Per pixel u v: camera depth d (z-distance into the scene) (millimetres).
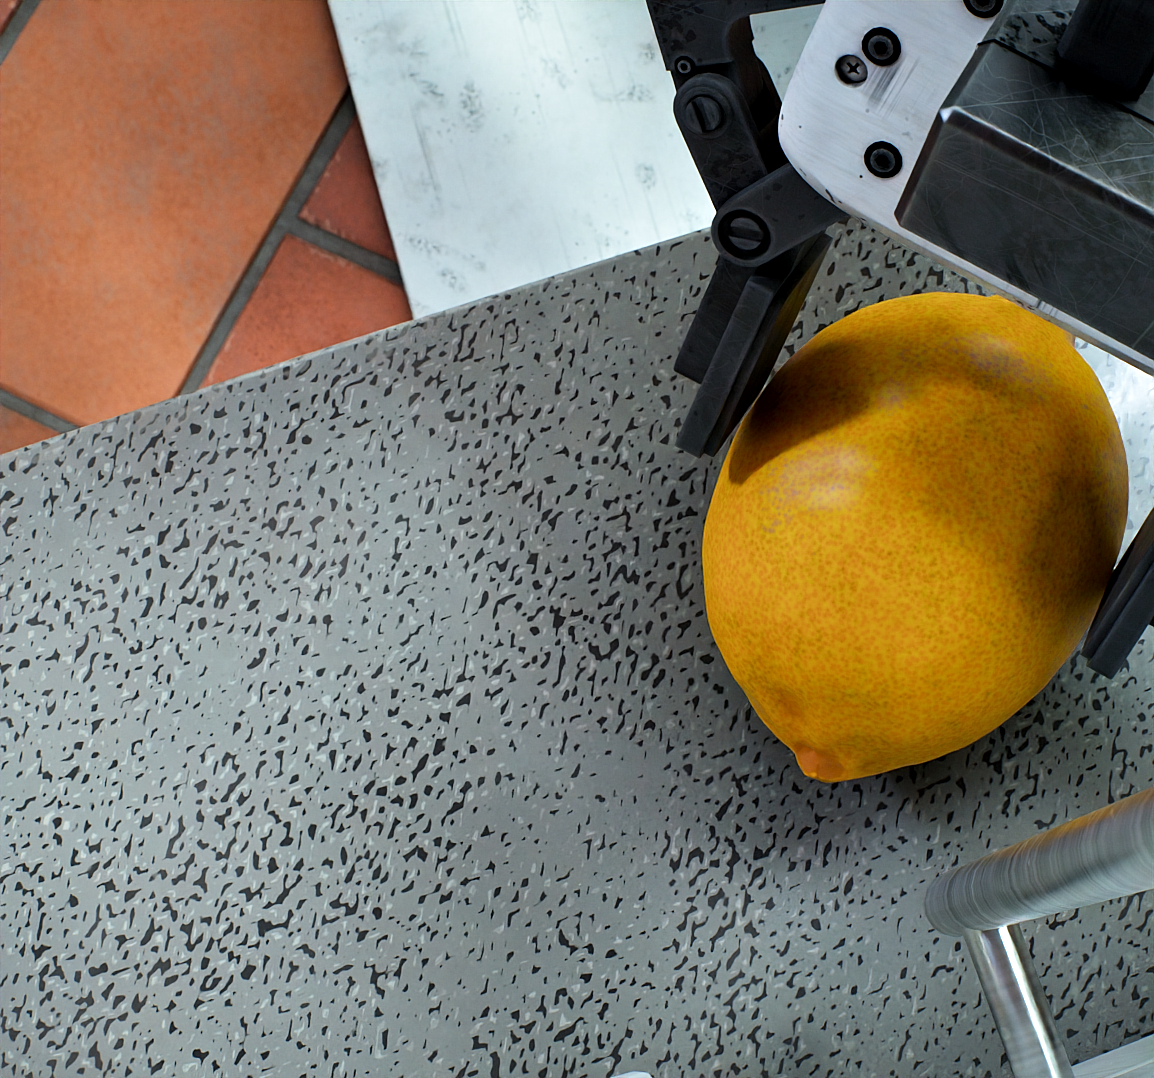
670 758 453
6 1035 438
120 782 450
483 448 467
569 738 454
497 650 458
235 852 448
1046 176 266
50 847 447
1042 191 268
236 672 456
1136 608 386
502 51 1443
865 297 476
